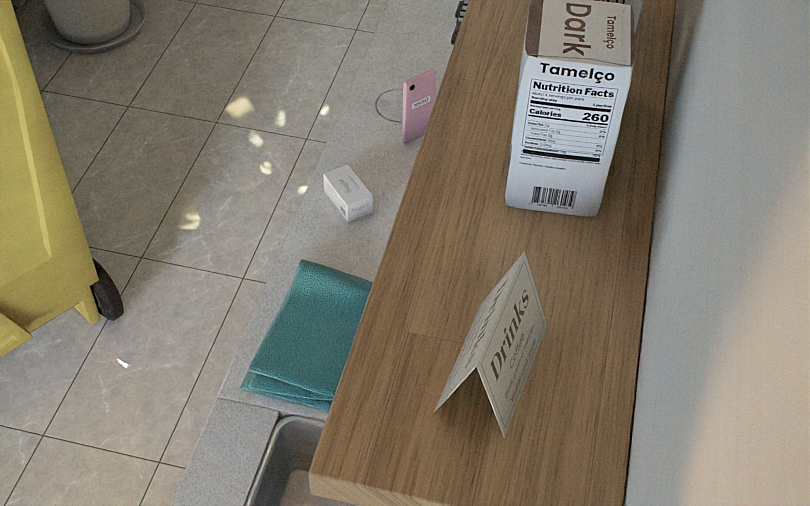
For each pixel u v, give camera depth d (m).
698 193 0.571
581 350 0.703
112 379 2.575
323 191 1.781
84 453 2.431
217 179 3.066
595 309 0.727
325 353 1.522
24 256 2.319
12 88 2.025
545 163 0.750
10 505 2.336
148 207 2.979
